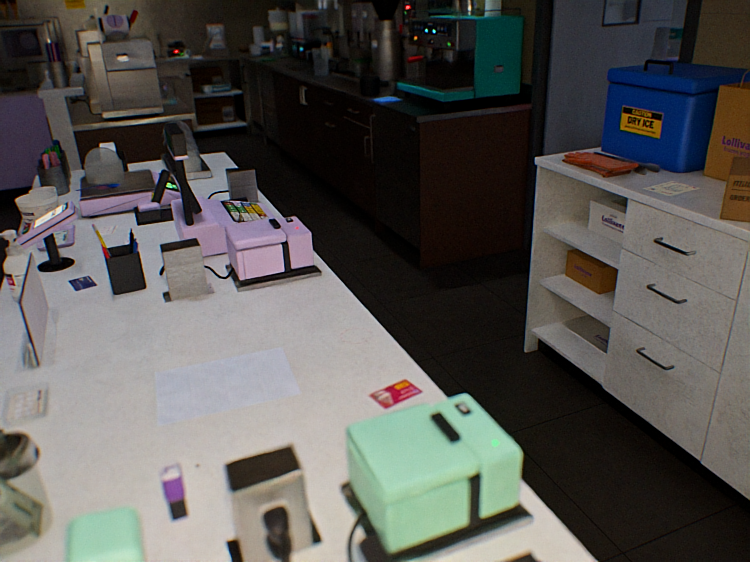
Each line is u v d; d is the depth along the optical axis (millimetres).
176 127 1624
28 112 5103
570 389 2591
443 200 3643
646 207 2024
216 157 2858
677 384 2048
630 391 2264
